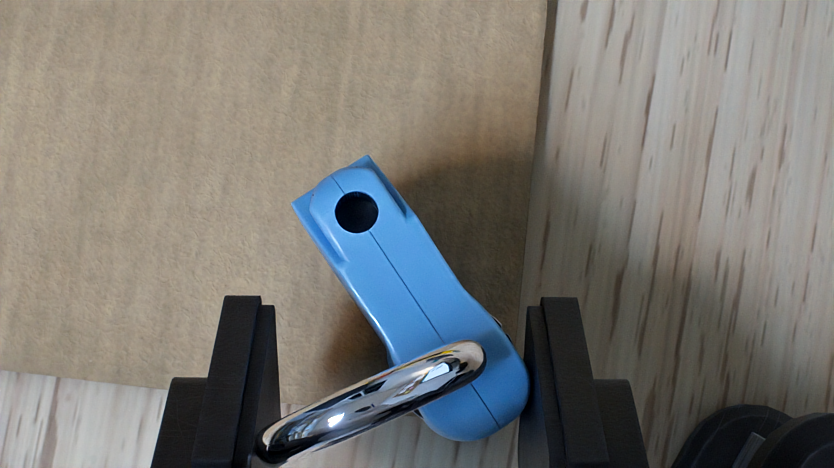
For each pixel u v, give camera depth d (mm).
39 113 236
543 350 184
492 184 236
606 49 244
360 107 237
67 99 236
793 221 241
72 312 232
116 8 238
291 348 232
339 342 232
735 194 241
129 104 236
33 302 232
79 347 231
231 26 238
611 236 240
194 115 236
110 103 236
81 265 233
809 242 240
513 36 239
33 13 238
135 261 233
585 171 241
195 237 234
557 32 244
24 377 235
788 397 237
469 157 237
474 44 239
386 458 234
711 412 236
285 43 238
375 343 232
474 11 240
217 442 163
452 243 235
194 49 238
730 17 245
